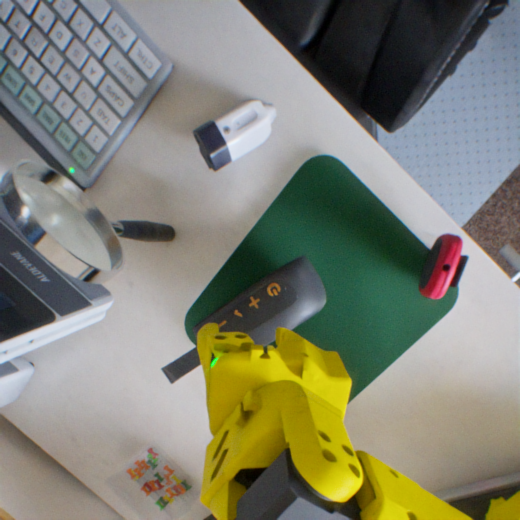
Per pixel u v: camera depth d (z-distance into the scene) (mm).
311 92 348
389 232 368
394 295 384
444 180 958
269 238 389
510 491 382
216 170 355
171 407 476
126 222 326
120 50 359
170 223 407
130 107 370
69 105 376
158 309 439
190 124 374
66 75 369
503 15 844
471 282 373
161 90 370
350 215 369
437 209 359
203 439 482
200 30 349
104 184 407
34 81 374
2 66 375
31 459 539
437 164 951
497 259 993
